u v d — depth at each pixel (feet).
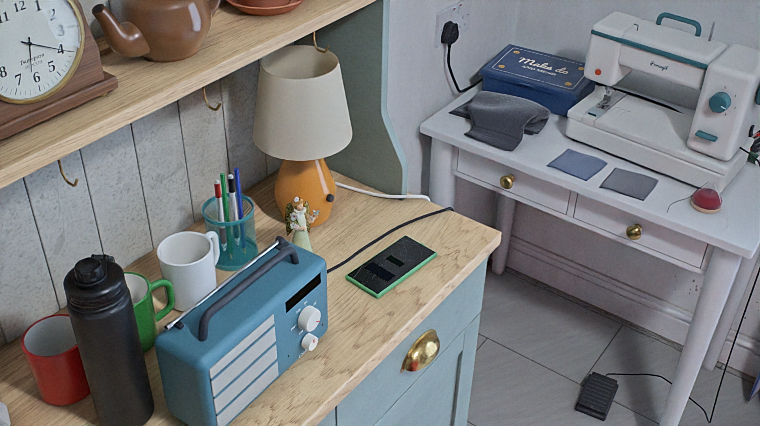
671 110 6.284
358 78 4.631
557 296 8.544
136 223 4.289
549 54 7.094
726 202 5.749
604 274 8.224
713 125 5.597
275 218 4.726
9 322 3.837
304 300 3.638
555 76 6.753
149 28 3.301
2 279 3.715
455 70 6.851
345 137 4.331
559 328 8.160
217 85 4.409
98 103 3.170
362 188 4.989
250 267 3.622
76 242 3.998
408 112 6.461
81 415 3.545
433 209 4.829
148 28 3.302
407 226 4.690
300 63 4.436
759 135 6.253
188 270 3.912
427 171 7.112
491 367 7.719
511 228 8.523
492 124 6.370
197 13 3.367
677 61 5.628
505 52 7.103
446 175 6.726
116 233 4.197
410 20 5.987
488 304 8.425
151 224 4.384
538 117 6.409
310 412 3.588
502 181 6.323
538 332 8.109
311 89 4.072
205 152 4.526
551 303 8.455
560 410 7.314
